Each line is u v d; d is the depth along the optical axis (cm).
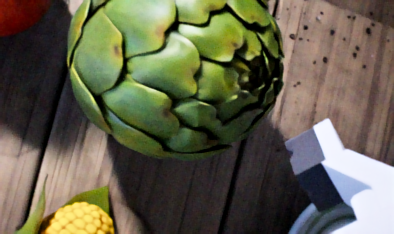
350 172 12.8
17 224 28.3
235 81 20.9
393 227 10.0
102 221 25.2
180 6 20.6
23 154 28.5
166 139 22.5
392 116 33.4
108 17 21.6
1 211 28.1
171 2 20.5
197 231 30.4
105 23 21.4
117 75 20.9
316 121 32.2
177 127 21.3
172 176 30.2
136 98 20.9
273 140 31.6
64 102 29.2
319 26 32.6
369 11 36.8
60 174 28.9
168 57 20.2
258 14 21.8
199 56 20.2
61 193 28.9
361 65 33.1
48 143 29.0
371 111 33.1
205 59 20.6
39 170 30.3
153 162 30.0
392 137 33.4
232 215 30.9
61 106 29.1
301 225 29.2
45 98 28.9
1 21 24.1
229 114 21.6
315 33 32.5
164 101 20.6
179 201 30.2
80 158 29.2
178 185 30.3
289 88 32.0
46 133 29.0
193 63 20.2
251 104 22.1
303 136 14.9
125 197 29.6
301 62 32.2
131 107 21.1
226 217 30.9
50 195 28.7
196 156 23.3
